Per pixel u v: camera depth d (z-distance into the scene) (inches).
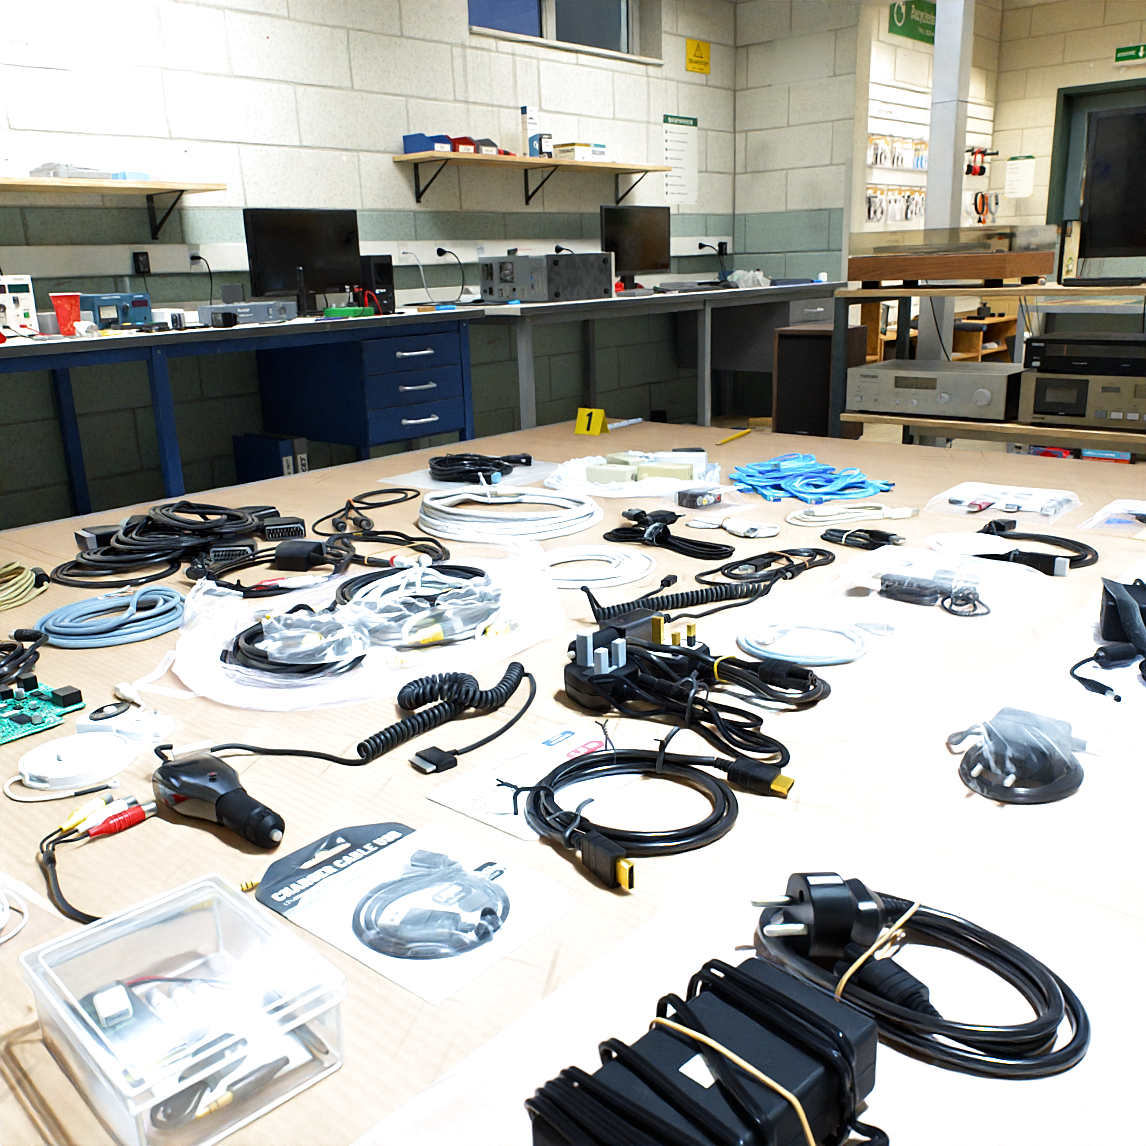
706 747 27.38
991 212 318.41
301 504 57.43
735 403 244.58
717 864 22.12
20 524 132.28
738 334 212.09
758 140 225.93
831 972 18.67
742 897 20.95
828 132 215.51
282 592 41.38
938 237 125.82
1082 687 29.92
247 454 146.73
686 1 209.48
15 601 41.74
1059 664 31.61
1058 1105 15.62
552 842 23.18
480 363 185.32
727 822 23.28
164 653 35.54
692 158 219.56
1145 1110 15.47
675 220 218.85
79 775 26.31
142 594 40.41
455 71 170.88
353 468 67.22
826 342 122.12
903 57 278.49
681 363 222.66
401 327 138.32
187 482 147.95
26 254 125.65
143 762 27.64
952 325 129.78
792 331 124.31
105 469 139.11
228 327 119.15
